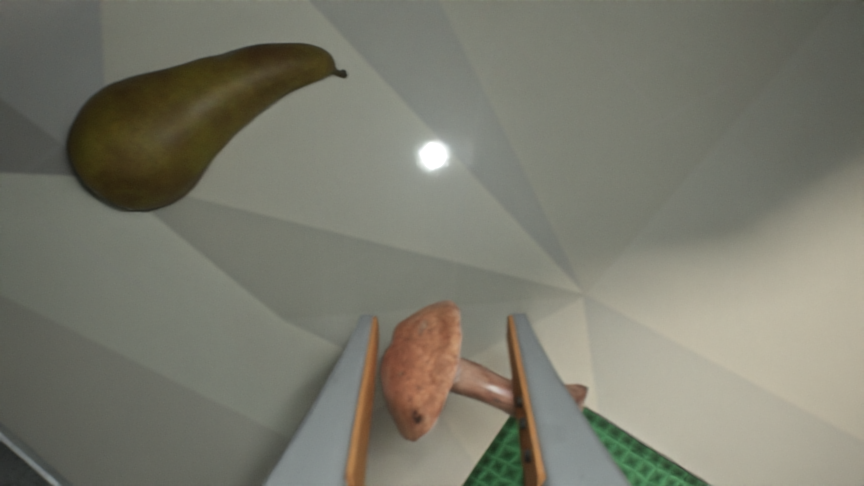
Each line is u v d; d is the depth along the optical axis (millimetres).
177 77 293
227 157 343
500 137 342
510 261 349
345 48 337
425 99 340
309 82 314
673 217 347
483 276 350
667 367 356
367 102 340
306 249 349
